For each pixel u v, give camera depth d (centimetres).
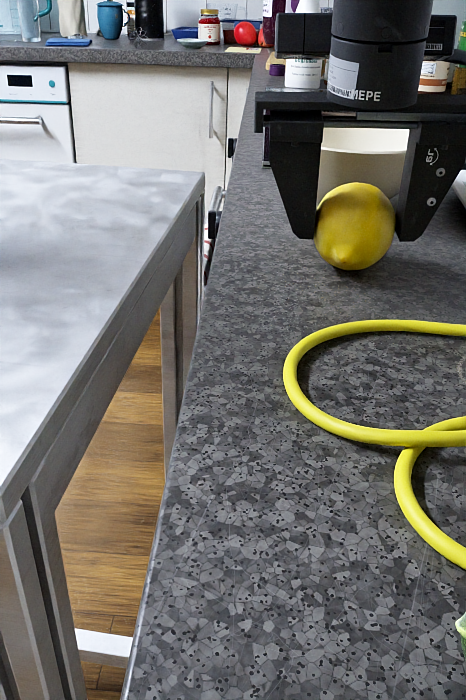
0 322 32.7
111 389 35.6
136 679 18.6
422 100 38.4
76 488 149.8
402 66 35.3
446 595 21.5
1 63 188.6
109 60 181.2
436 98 38.8
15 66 185.7
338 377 33.3
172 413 70.3
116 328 34.7
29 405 26.6
